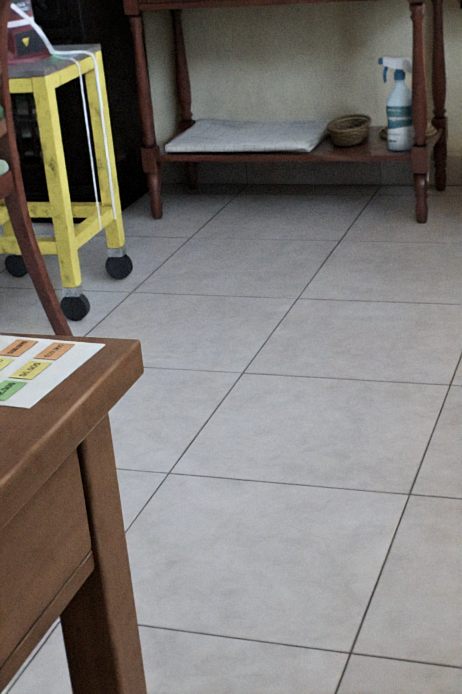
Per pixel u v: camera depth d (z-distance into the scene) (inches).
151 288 124.07
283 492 83.70
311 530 78.87
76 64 113.83
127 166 150.32
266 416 94.76
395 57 132.37
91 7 138.62
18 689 66.45
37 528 30.93
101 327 115.25
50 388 31.58
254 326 112.17
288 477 85.56
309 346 106.76
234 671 66.29
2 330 116.71
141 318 116.52
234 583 74.04
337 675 65.24
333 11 145.13
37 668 68.01
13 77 108.60
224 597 72.77
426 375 99.15
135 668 37.16
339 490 83.30
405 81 145.75
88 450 33.23
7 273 132.45
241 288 121.78
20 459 28.12
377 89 147.20
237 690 64.80
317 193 150.84
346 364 102.53
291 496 83.11
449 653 66.13
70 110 141.28
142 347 109.82
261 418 94.51
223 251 133.05
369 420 92.62
